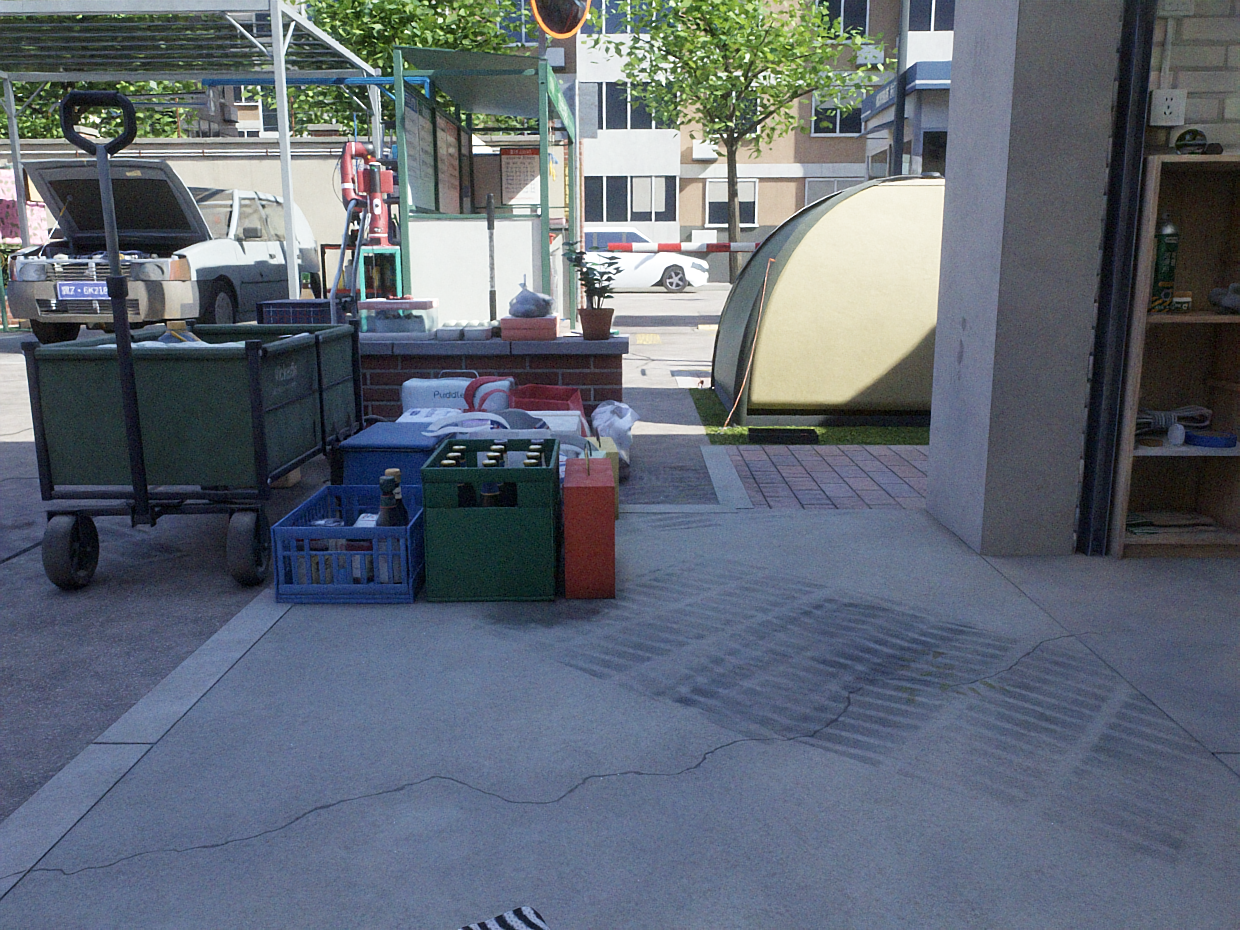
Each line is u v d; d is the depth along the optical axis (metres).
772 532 2.781
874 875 1.228
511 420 3.011
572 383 3.954
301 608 2.185
